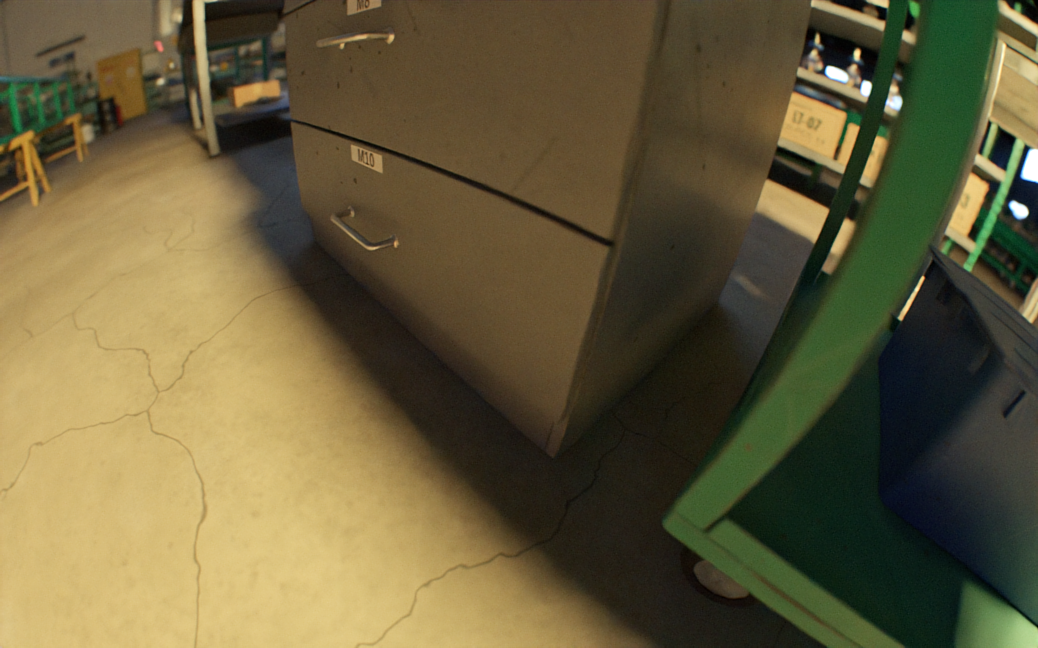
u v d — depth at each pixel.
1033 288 0.352
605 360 0.359
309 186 0.647
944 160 0.064
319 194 0.618
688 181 0.289
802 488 0.232
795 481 0.237
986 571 0.119
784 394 0.144
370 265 0.555
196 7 0.969
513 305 0.345
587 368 0.334
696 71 0.208
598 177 0.230
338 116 0.456
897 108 0.078
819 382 0.129
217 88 2.511
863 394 0.317
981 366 0.137
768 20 0.256
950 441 0.153
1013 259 1.891
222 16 1.541
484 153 0.293
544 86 0.226
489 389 0.467
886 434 0.254
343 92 0.422
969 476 0.140
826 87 1.307
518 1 0.205
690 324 0.608
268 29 1.879
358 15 0.334
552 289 0.301
